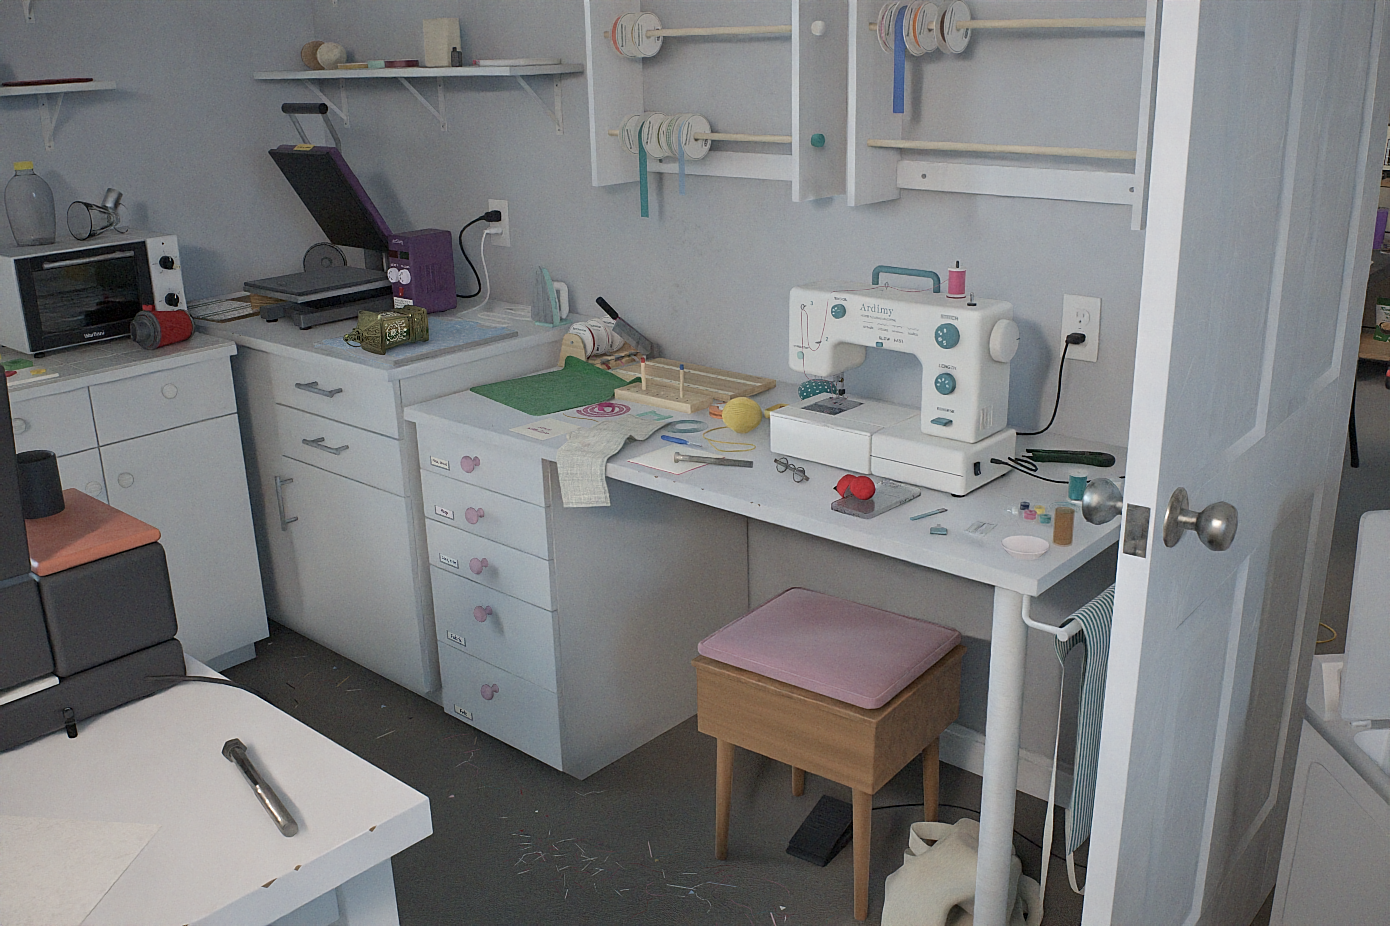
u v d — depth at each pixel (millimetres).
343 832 903
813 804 2519
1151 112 1899
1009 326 1948
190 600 2945
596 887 2285
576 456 2243
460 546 2594
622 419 2414
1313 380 1754
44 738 1034
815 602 2348
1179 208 1194
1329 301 1723
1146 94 1887
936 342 1972
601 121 2678
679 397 2523
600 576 2528
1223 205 1304
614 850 2390
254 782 946
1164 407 1255
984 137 2246
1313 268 1623
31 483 1089
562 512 2413
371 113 3418
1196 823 1689
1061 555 1765
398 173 3405
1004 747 1854
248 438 3121
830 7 2325
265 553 3216
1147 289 1235
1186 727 1554
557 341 2927
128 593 1058
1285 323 1552
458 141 3205
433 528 2643
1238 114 1282
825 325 2120
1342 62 1561
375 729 2836
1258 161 1360
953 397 1990
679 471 2141
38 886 844
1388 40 1719
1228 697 1686
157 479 2825
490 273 3253
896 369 2500
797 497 2014
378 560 2823
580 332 2806
